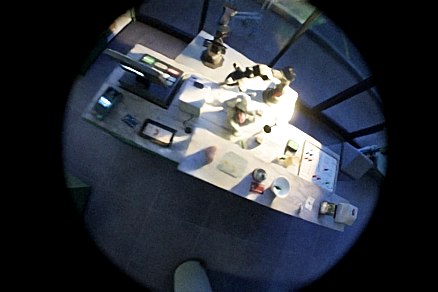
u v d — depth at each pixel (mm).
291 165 981
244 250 1644
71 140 1326
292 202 828
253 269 1623
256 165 807
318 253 1937
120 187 1408
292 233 1874
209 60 1145
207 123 921
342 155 1584
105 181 1373
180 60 1107
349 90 1676
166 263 1379
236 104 835
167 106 860
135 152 1522
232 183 746
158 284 1295
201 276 1212
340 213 878
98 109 719
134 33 1784
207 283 1158
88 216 1242
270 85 1326
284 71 873
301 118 2336
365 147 2347
